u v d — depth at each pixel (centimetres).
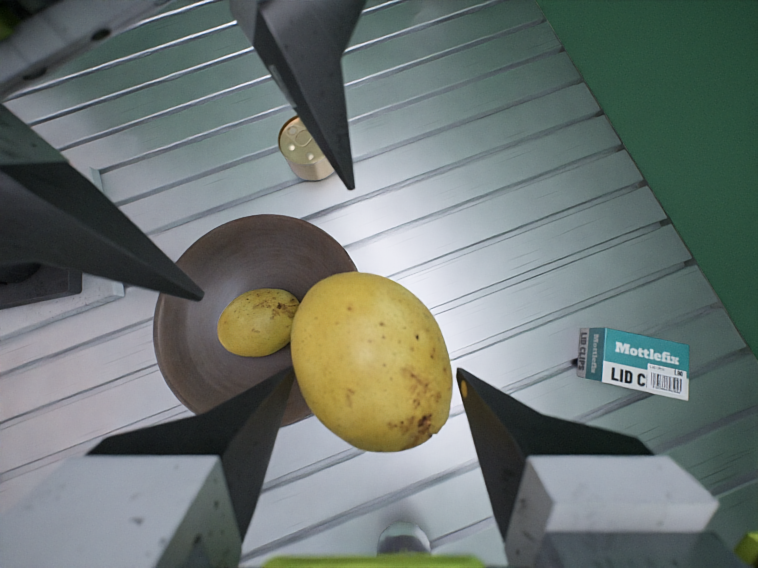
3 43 6.6
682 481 6.4
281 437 32.2
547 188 37.0
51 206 7.3
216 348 32.6
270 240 33.8
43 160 8.3
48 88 41.9
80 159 39.5
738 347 32.8
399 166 38.2
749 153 27.2
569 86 41.2
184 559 5.7
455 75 40.6
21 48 6.8
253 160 38.9
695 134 30.5
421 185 37.6
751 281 30.4
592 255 35.3
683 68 29.5
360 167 38.3
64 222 7.6
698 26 27.4
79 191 8.8
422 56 41.3
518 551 7.4
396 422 10.6
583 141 38.2
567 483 6.3
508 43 41.4
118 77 42.0
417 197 37.3
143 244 9.9
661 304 33.9
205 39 42.8
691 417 31.6
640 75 33.3
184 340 31.6
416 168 38.0
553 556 6.0
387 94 40.3
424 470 31.3
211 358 32.1
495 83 40.2
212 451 7.2
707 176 30.8
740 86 26.2
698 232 33.4
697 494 6.1
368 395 10.5
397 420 10.6
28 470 33.4
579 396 32.3
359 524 30.4
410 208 37.0
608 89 37.3
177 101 40.9
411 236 36.3
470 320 34.1
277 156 38.9
